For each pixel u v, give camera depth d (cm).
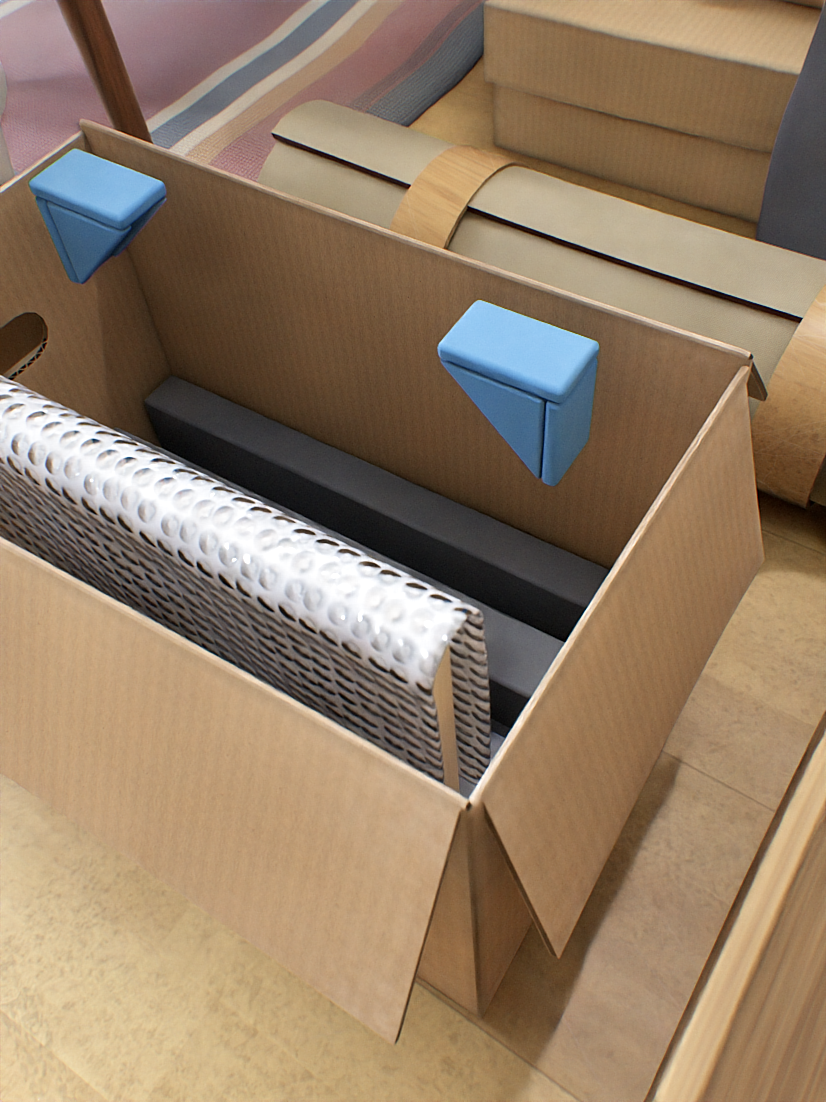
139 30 121.2
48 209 56.4
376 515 66.7
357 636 38.8
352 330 60.1
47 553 58.0
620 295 70.5
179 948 58.9
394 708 41.6
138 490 43.1
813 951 54.8
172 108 111.3
